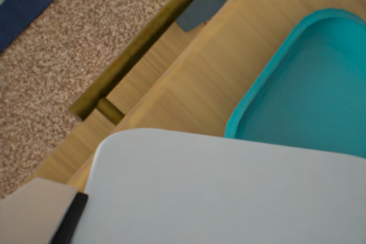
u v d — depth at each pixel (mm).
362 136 308
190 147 118
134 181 104
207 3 792
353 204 108
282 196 107
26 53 1038
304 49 297
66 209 90
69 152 835
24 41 1039
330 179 115
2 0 1026
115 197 99
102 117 855
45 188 93
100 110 352
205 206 101
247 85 292
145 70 884
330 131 301
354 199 110
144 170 108
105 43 1089
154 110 274
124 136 118
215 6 784
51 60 1052
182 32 910
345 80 307
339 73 306
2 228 82
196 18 849
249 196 105
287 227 99
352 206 108
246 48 294
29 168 1024
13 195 89
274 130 290
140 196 100
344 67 307
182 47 908
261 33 297
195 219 97
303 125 296
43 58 1048
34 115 1034
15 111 1024
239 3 295
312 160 121
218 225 96
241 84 291
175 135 121
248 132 284
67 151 834
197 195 103
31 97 1035
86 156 843
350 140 305
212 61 287
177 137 121
